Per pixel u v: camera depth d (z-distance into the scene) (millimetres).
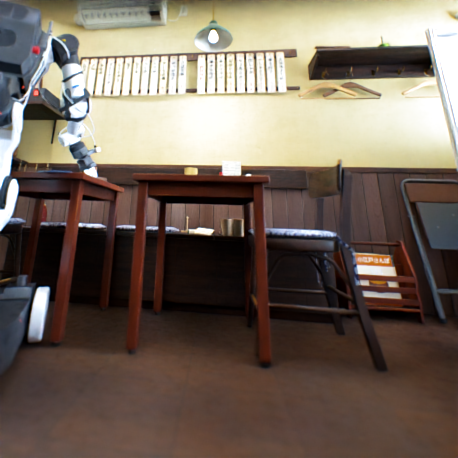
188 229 1979
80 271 1788
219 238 1721
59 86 2644
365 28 2429
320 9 120
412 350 1255
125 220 2219
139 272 1188
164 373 981
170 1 119
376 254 1905
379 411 821
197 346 1209
